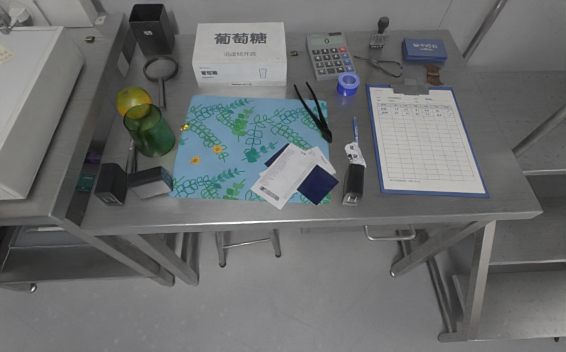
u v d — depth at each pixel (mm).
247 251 1322
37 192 547
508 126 921
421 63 838
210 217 601
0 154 483
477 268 921
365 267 1293
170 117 730
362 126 722
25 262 1092
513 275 1087
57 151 593
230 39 764
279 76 762
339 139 702
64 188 565
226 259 1304
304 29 947
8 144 499
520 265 1304
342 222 615
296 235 1361
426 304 1221
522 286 1068
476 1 893
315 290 1244
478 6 907
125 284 1248
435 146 690
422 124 722
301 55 849
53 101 606
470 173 654
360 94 776
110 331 1160
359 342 1151
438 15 926
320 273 1278
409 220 622
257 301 1220
